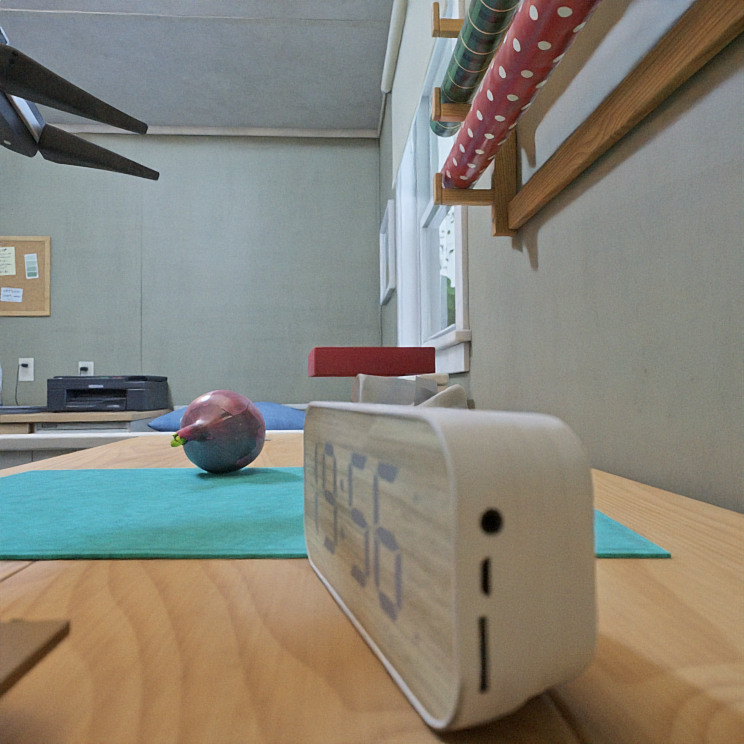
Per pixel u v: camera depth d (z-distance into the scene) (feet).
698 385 1.319
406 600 0.468
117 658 0.543
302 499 1.266
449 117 2.598
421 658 0.438
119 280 9.889
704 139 1.294
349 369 2.567
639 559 0.836
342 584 0.653
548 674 0.408
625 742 0.408
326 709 0.452
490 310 3.059
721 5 1.168
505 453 0.404
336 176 10.164
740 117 1.181
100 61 8.051
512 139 2.598
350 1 6.850
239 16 7.105
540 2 1.406
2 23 7.225
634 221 1.593
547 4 1.392
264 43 7.657
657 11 1.479
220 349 9.949
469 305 3.533
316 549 0.779
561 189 2.067
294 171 10.124
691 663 0.523
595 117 1.722
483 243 3.192
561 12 1.389
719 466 1.251
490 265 3.053
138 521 1.071
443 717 0.402
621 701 0.461
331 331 10.070
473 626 0.382
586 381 1.902
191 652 0.553
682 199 1.375
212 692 0.480
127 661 0.537
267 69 8.273
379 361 2.588
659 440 1.479
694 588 0.715
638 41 1.569
